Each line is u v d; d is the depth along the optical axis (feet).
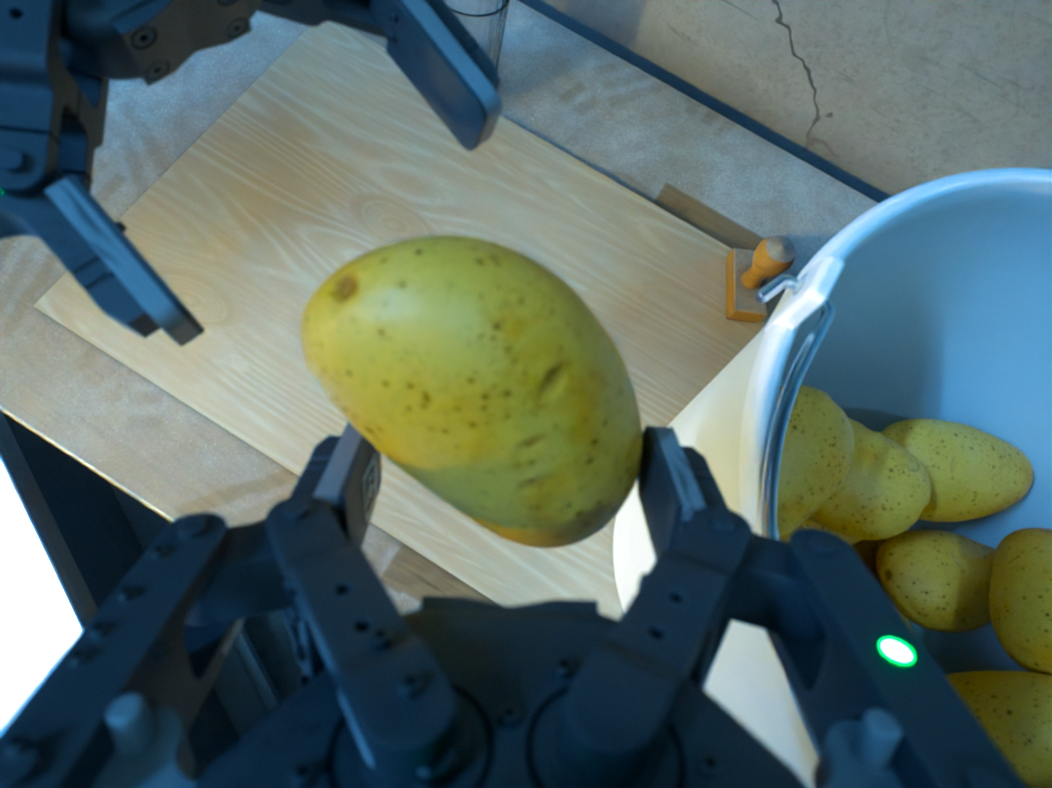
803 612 0.425
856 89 1.899
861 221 0.888
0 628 2.000
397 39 0.577
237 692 3.320
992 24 1.589
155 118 1.896
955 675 1.220
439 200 1.904
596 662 0.306
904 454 1.239
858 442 1.243
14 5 0.446
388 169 1.917
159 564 0.388
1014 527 1.490
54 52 0.459
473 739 0.299
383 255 0.421
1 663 1.972
